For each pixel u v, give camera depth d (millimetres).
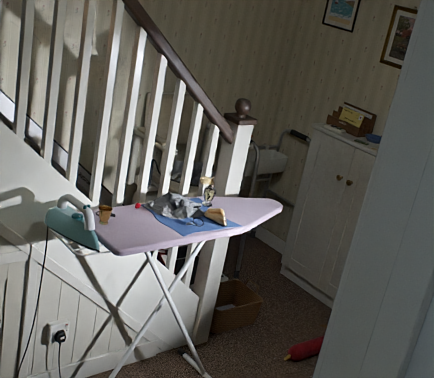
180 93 2702
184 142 3887
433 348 490
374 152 3567
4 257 2479
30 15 2185
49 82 2334
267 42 4133
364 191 3668
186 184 2925
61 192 2533
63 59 3322
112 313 2939
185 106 3811
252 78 4176
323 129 3823
